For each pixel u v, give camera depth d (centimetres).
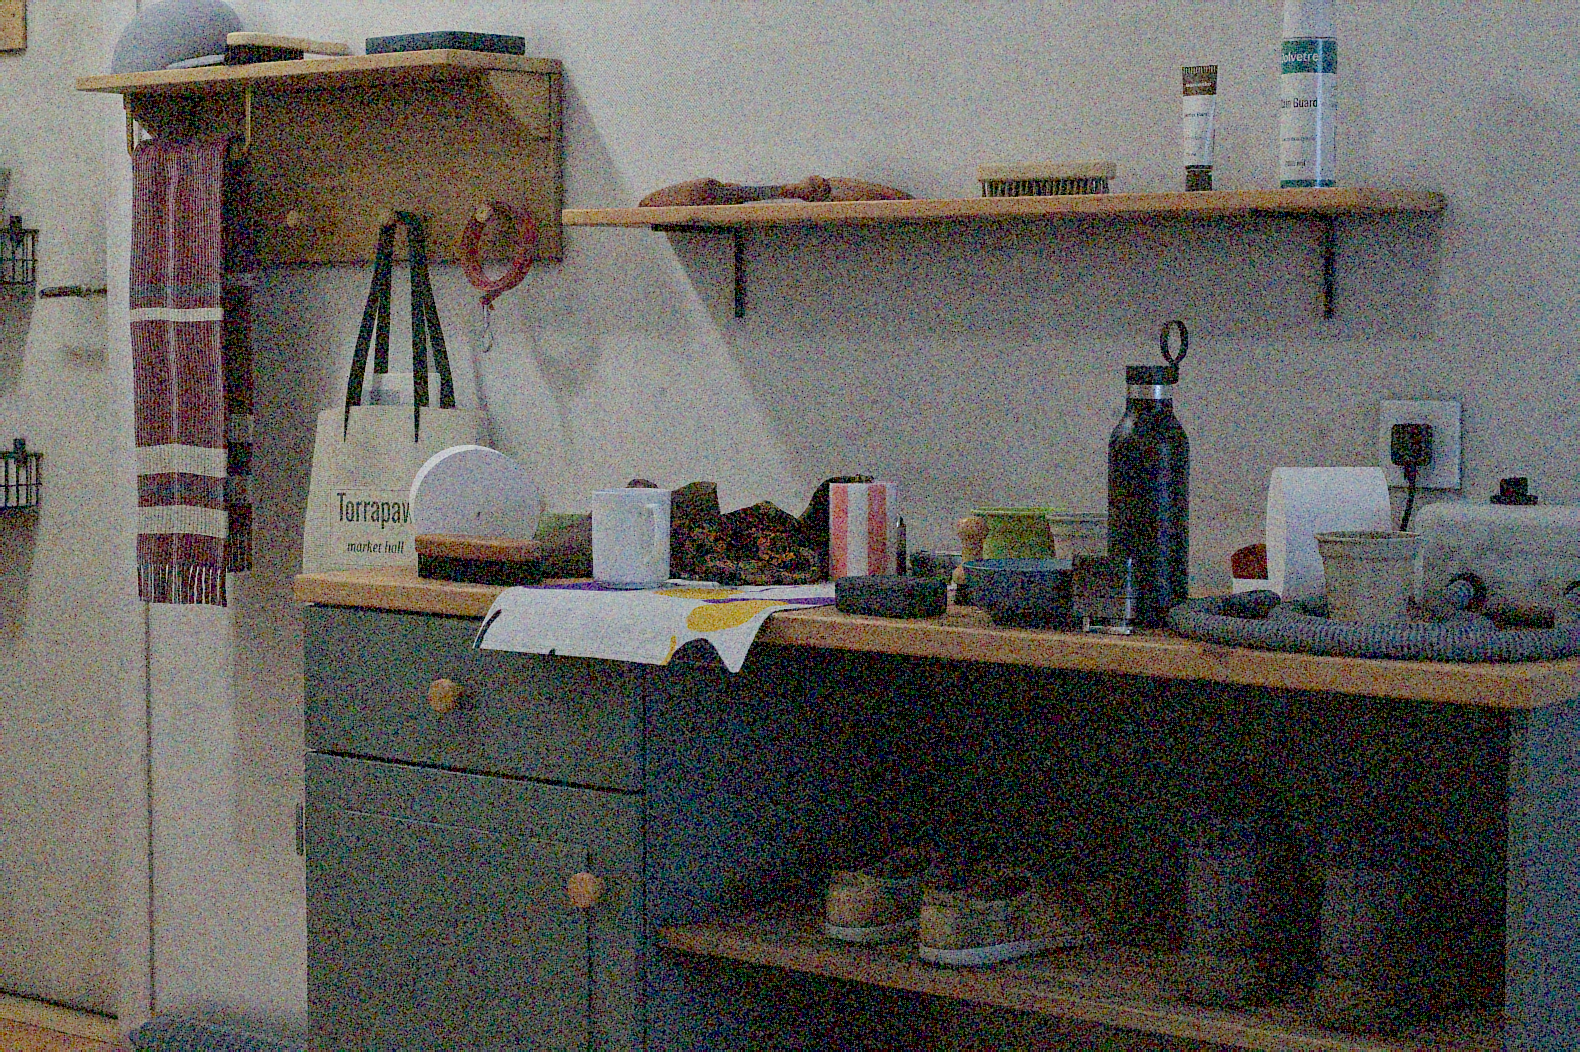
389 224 367.4
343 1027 317.7
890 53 328.5
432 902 308.2
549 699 297.0
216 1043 395.1
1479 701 234.4
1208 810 260.1
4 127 436.3
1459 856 287.2
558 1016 298.0
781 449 341.0
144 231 385.4
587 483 359.8
